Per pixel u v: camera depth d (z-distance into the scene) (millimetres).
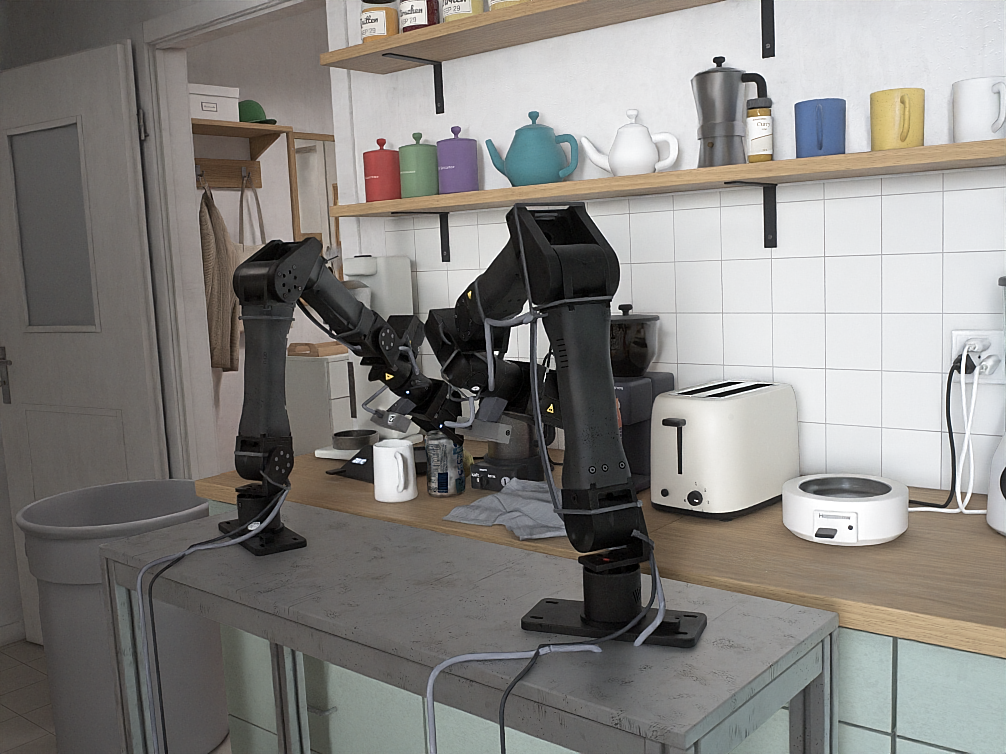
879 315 1685
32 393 3365
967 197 1572
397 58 2156
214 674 2710
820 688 1031
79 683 2538
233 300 4164
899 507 1366
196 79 4115
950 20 1560
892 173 1628
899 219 1644
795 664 973
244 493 1463
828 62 1692
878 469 1720
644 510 1624
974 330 1585
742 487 1536
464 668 968
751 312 1834
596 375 1029
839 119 1581
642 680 909
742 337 1852
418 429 2301
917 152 1432
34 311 3326
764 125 1600
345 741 1860
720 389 1632
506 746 1594
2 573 3572
